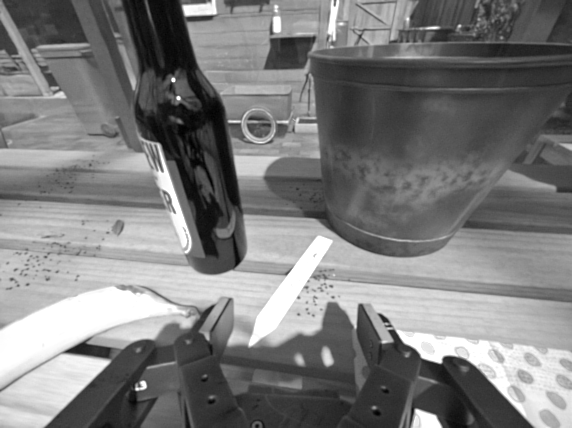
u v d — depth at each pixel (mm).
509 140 136
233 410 67
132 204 309
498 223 250
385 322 128
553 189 300
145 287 198
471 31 3732
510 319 166
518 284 190
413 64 115
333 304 180
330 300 182
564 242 223
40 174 375
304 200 292
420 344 154
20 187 343
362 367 145
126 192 322
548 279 191
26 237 254
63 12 8051
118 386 81
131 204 309
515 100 119
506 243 224
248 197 302
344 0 6894
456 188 157
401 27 7063
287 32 2518
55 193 326
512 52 195
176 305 172
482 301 178
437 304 177
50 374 148
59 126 3492
